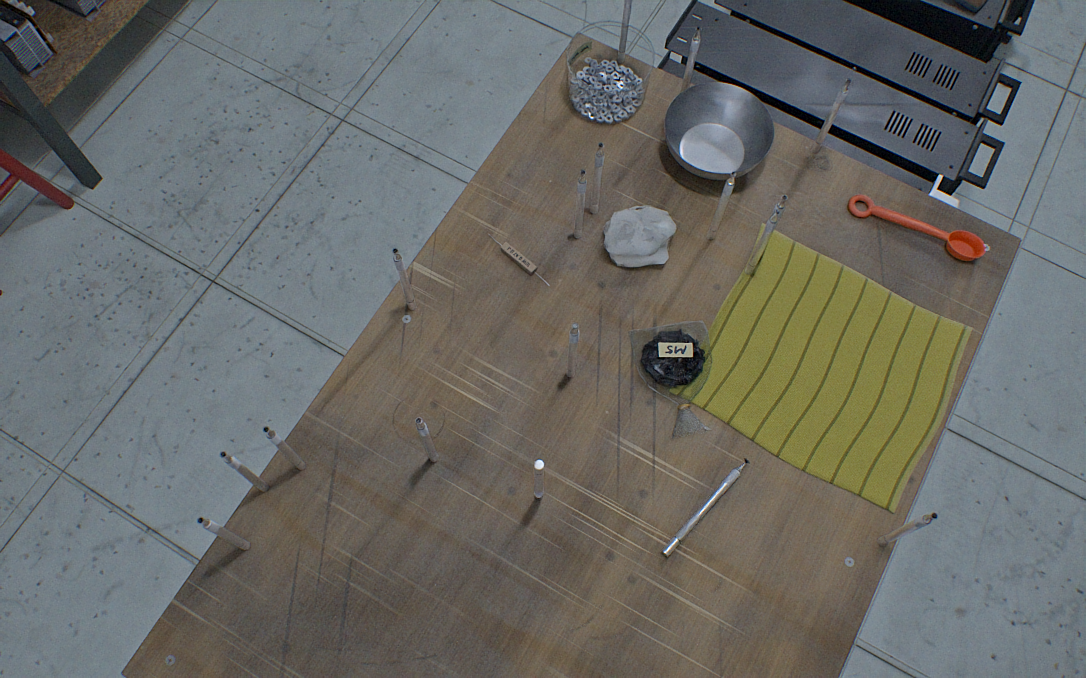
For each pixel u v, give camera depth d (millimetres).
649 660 900
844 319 1047
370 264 2001
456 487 964
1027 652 1707
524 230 1086
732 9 1679
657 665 898
